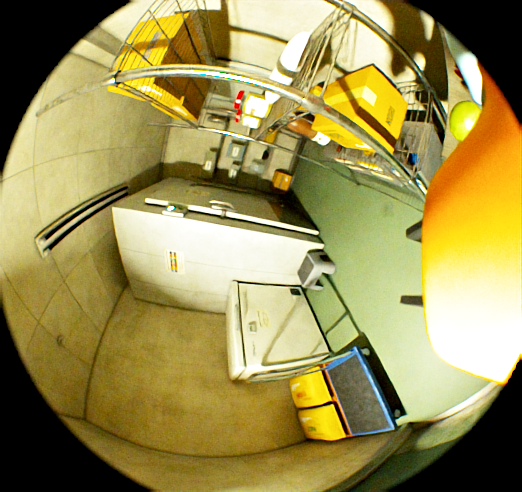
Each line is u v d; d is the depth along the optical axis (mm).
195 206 1290
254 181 2636
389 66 228
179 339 1354
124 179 1220
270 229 1501
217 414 781
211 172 2067
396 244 821
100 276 986
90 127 415
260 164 2495
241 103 539
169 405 673
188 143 2030
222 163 2353
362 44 185
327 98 411
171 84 274
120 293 1393
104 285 1051
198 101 585
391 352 630
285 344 1105
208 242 1319
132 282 1361
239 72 142
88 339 585
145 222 1080
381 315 813
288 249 1536
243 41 338
